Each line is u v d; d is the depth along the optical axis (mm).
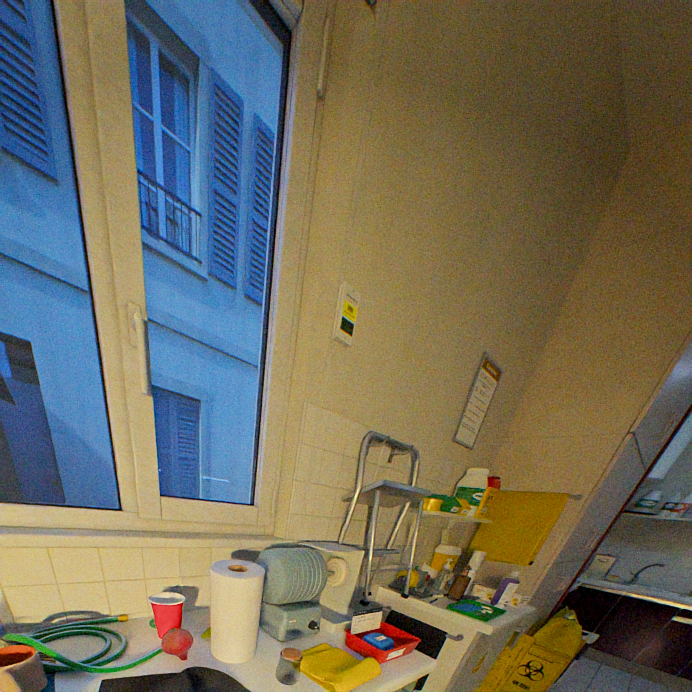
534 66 786
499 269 1042
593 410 1340
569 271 1273
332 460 1001
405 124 679
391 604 1537
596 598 3100
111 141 488
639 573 3072
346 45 576
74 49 444
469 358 1166
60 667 564
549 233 1101
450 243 885
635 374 1229
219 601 599
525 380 1474
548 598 2029
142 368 610
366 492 1019
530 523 1532
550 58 800
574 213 1127
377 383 969
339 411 935
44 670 532
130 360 627
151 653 663
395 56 614
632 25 865
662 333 1159
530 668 2200
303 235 717
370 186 697
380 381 972
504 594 1435
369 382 949
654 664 2867
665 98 997
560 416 1427
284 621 791
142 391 631
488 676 1811
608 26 854
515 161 883
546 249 1131
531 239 1063
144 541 743
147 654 656
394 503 1213
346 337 812
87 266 565
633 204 1156
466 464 1523
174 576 866
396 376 1001
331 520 1134
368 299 821
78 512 716
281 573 735
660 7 831
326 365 840
